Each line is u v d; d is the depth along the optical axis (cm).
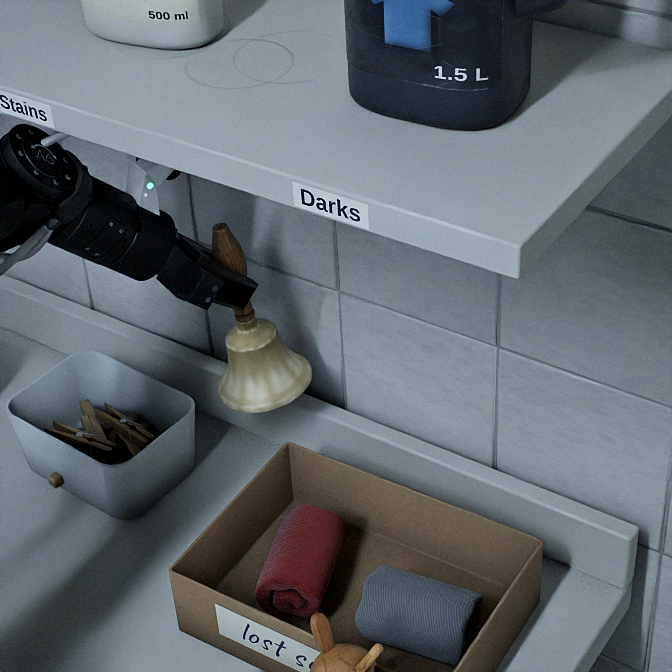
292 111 82.5
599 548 110.4
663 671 119.7
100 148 124.6
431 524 112.9
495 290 106.6
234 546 114.3
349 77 81.7
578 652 106.9
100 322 134.0
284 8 94.1
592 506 113.6
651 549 112.7
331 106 82.7
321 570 108.2
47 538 119.6
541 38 88.4
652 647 118.9
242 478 124.3
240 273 110.8
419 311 112.6
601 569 111.7
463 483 115.6
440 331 112.6
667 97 82.1
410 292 112.0
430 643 103.4
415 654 107.2
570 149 77.3
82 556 117.7
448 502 118.1
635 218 95.6
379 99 80.3
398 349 116.6
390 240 110.1
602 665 124.0
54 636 110.9
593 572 112.4
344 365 121.9
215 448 127.7
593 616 109.7
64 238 98.9
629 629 119.3
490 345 110.4
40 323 139.4
